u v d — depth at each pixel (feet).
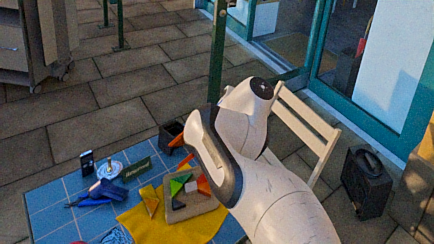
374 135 8.203
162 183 3.646
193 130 1.943
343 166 6.715
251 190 1.495
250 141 2.081
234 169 1.567
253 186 1.505
